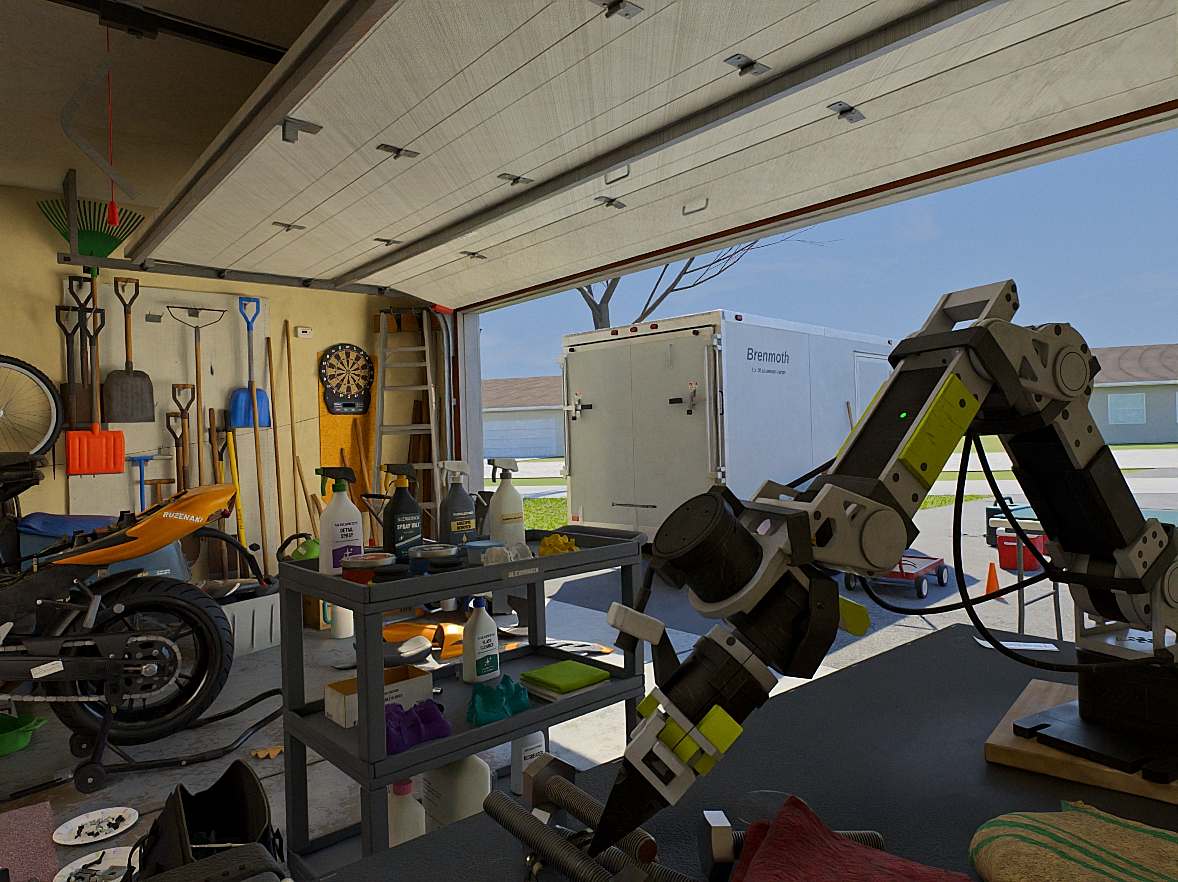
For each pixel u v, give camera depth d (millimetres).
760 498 581
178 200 3397
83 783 2570
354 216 3676
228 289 5297
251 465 5347
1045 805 619
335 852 1852
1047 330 622
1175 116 2430
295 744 1802
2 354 4488
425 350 6103
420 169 3065
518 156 2955
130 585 2804
